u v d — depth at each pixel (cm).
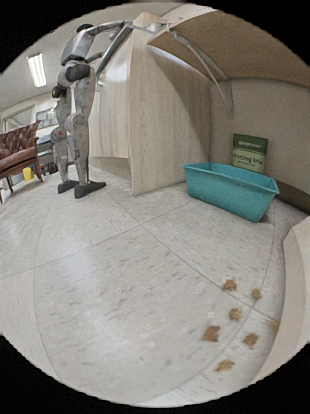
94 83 29.9
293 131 22.9
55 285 12.4
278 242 19.3
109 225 29.8
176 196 45.7
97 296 13.0
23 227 24.6
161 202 41.4
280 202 39.5
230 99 42.4
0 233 17.1
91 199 45.2
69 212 35.6
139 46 16.2
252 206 26.7
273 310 6.7
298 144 23.5
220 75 33.5
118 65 25.5
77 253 20.3
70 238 24.2
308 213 26.5
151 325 9.8
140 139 39.0
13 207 39.7
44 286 11.1
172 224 30.1
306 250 8.1
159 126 41.4
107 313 10.8
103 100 47.5
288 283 8.7
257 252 18.7
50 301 9.2
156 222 31.1
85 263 18.5
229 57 15.5
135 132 36.7
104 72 37.3
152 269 18.6
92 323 8.7
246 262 17.3
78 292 12.8
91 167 138.8
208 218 31.9
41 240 21.5
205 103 51.5
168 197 45.0
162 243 24.3
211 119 59.3
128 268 18.6
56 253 19.1
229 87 37.9
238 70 22.5
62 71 16.8
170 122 43.6
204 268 18.0
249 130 44.2
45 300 8.8
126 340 7.4
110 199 44.6
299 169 27.7
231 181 29.1
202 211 35.4
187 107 45.4
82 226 28.9
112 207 38.7
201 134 59.1
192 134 54.5
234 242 22.7
